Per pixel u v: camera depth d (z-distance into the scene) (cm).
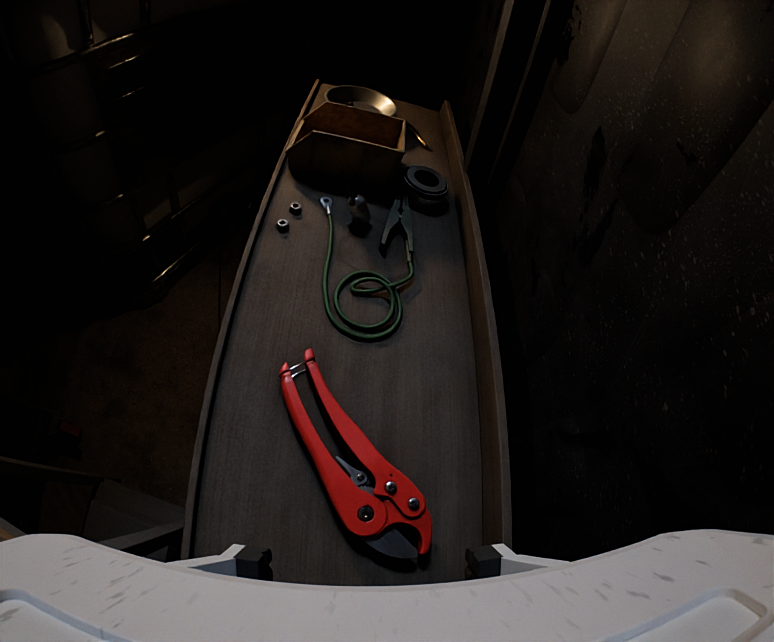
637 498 18.6
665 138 16.5
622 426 21.9
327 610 5.5
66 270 110.2
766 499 8.8
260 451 29.0
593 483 24.2
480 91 59.2
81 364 97.6
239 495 26.6
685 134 14.6
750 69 8.2
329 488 26.9
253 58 79.2
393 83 224.0
